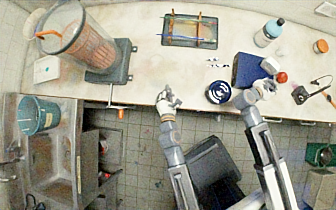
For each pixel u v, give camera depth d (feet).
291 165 5.098
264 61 1.985
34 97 2.014
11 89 2.460
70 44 1.217
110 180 4.387
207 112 3.330
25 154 2.654
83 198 2.842
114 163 5.267
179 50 2.492
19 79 2.647
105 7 2.605
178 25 2.490
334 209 3.896
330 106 2.288
